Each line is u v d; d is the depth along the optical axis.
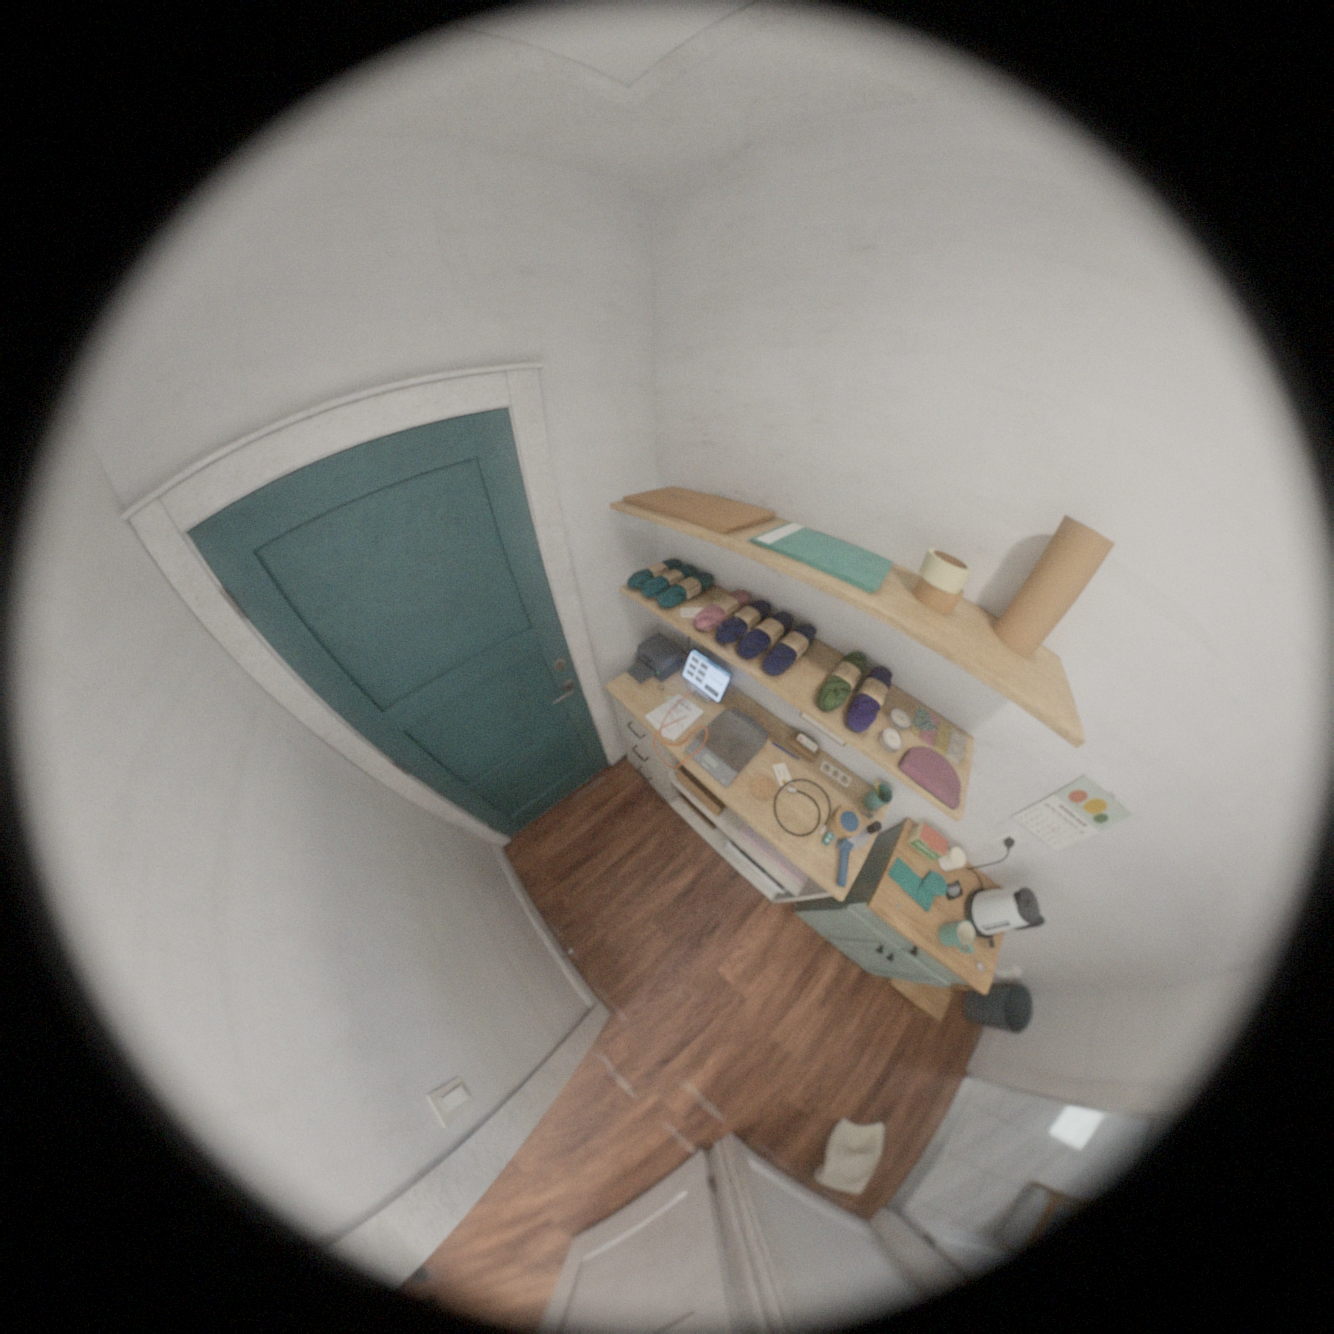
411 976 0.377
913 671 0.701
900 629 0.439
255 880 0.192
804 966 1.113
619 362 0.690
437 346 0.381
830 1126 0.483
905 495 0.517
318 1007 0.152
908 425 0.431
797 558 0.569
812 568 0.549
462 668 0.901
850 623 0.794
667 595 0.973
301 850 0.329
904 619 0.433
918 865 0.775
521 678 1.136
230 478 0.202
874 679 0.699
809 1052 0.787
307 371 0.224
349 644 0.588
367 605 0.589
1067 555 0.256
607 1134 0.517
